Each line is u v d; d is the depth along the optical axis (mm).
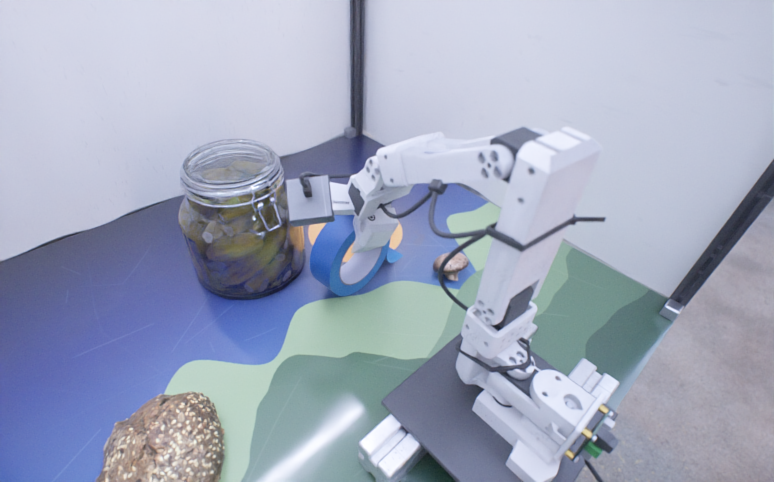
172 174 677
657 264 559
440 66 685
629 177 542
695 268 504
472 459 351
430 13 658
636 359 488
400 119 808
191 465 353
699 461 1097
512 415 359
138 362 461
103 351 469
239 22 637
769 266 1700
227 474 377
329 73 796
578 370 428
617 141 534
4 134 510
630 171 538
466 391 398
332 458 391
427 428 370
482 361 344
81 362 458
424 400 390
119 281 551
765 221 1941
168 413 377
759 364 1335
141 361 462
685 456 1105
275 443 400
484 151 252
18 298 523
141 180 653
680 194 503
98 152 590
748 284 1615
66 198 589
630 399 1225
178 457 352
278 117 769
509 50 593
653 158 512
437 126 741
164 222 648
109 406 421
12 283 541
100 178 606
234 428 409
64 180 574
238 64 670
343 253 484
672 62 457
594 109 537
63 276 554
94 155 587
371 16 757
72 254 586
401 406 384
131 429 369
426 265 597
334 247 476
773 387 1274
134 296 532
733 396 1245
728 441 1140
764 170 435
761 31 395
